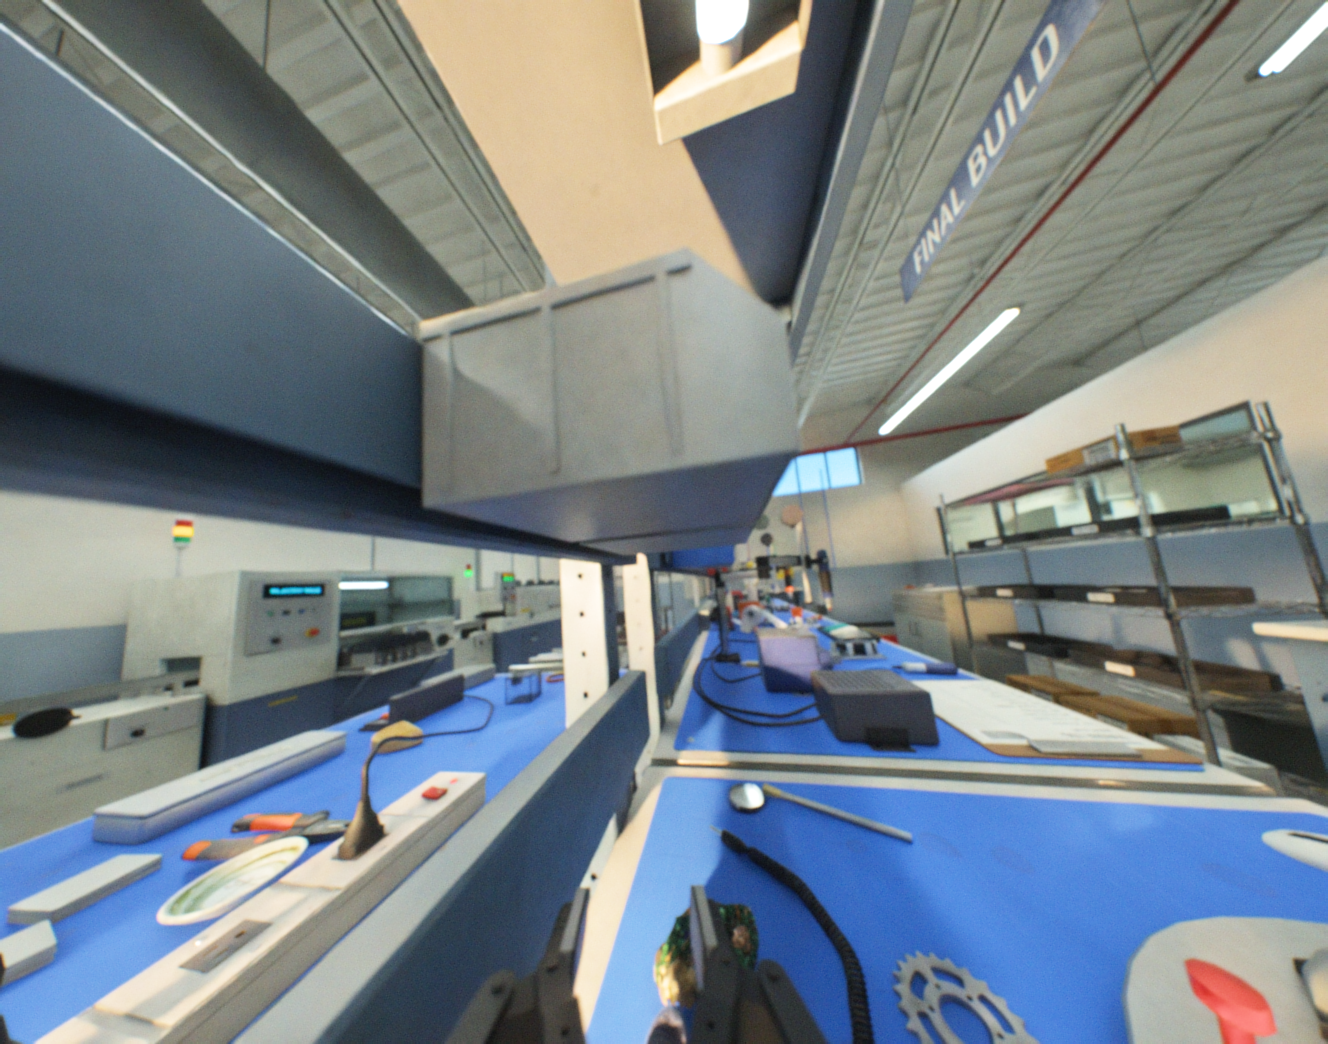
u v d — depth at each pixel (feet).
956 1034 0.617
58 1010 0.856
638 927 0.844
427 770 1.876
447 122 6.889
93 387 0.189
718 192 0.925
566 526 0.527
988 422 17.004
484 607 12.589
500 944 0.483
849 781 1.346
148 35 3.582
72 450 0.204
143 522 6.363
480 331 0.370
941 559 16.260
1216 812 1.071
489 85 0.710
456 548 13.316
